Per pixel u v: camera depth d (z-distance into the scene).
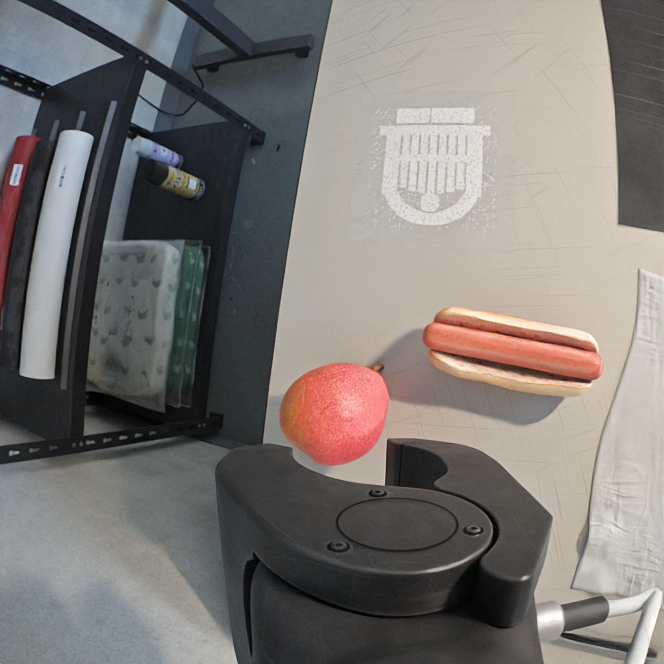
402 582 0.084
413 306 0.385
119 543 0.645
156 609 0.501
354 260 0.405
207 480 1.020
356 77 0.408
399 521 0.105
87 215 0.888
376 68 0.401
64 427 0.905
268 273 1.360
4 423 1.065
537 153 0.347
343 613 0.088
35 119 1.025
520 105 0.352
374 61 0.401
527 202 0.351
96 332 1.253
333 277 0.412
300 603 0.091
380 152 0.398
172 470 1.039
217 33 1.190
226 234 1.304
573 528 0.331
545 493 0.341
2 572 0.460
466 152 0.370
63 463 0.914
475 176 0.367
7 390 1.007
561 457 0.338
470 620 0.083
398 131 0.391
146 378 1.180
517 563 0.084
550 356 0.311
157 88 1.428
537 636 0.083
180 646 0.440
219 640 0.468
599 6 0.317
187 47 1.493
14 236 0.896
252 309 1.377
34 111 1.022
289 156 1.347
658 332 0.310
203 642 0.458
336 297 0.410
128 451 1.106
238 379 1.390
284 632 0.083
